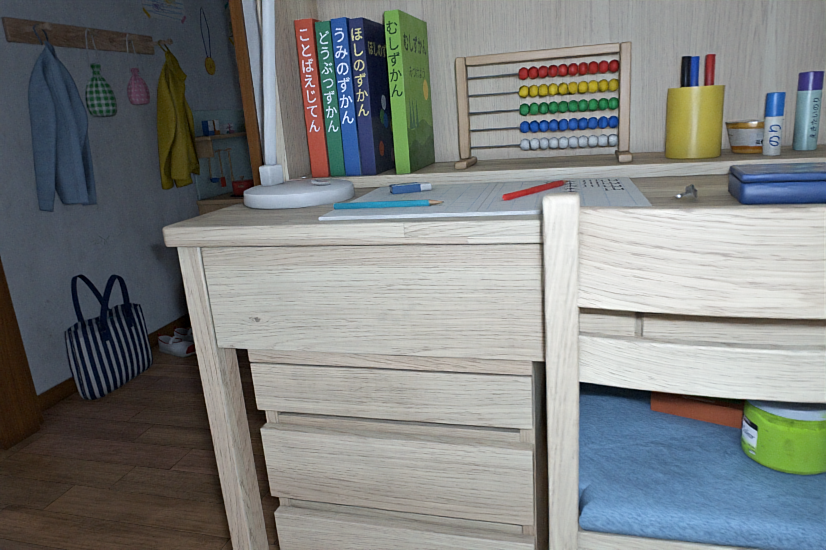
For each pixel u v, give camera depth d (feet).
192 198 8.957
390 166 3.504
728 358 1.643
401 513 2.728
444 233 2.143
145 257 7.999
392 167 3.540
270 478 2.786
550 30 3.384
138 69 7.335
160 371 7.304
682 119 2.891
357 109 3.193
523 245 2.128
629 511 2.023
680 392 1.717
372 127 3.205
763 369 1.623
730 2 3.117
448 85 3.617
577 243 1.663
